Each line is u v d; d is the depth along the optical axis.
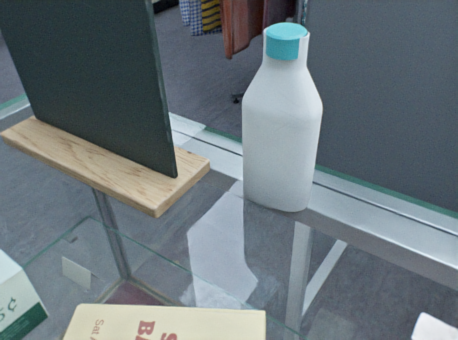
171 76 2.731
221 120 2.293
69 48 0.382
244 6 1.732
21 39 0.419
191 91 2.565
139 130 0.393
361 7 0.529
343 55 0.578
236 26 1.741
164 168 0.406
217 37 3.237
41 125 0.491
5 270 0.273
